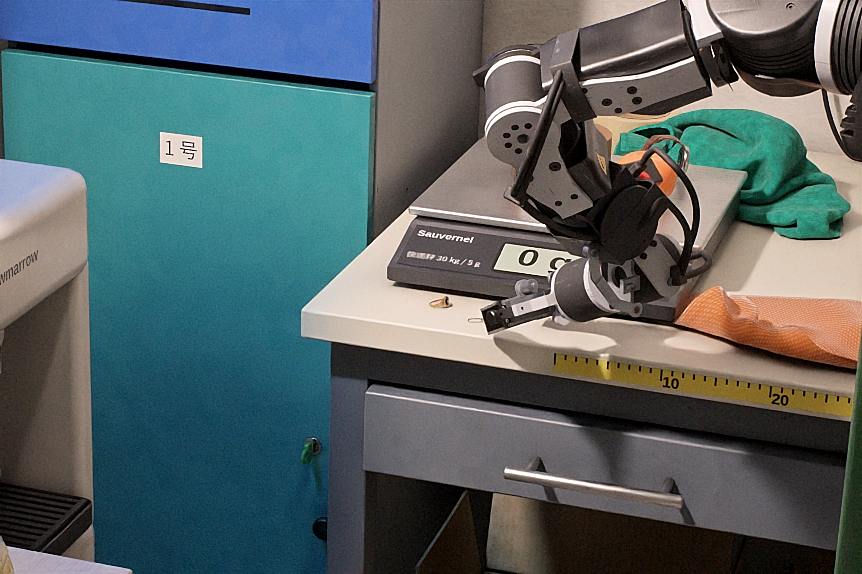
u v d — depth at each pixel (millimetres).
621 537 2623
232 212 2445
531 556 2653
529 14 2712
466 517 2623
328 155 2387
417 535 2768
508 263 2157
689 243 1862
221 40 2380
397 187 2480
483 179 2318
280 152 2403
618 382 2038
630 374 2031
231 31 2373
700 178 2347
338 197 2400
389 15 2366
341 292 2158
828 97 2633
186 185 2452
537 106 1734
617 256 1828
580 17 2693
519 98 1742
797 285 2220
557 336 2070
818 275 2249
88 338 1971
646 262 1861
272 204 2427
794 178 2441
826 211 2353
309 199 2411
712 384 2009
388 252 2269
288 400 2502
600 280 1849
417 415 2127
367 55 2335
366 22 2323
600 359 2035
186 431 2558
